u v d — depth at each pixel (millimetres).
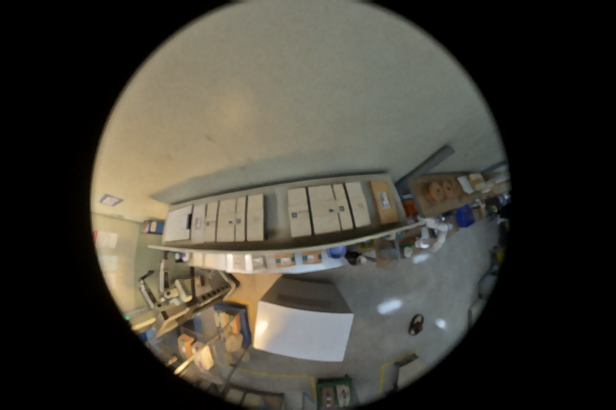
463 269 1218
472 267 1153
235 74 122
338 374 898
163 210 630
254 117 219
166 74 71
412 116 209
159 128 147
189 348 499
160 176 295
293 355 609
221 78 120
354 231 425
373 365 886
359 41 84
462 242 1447
